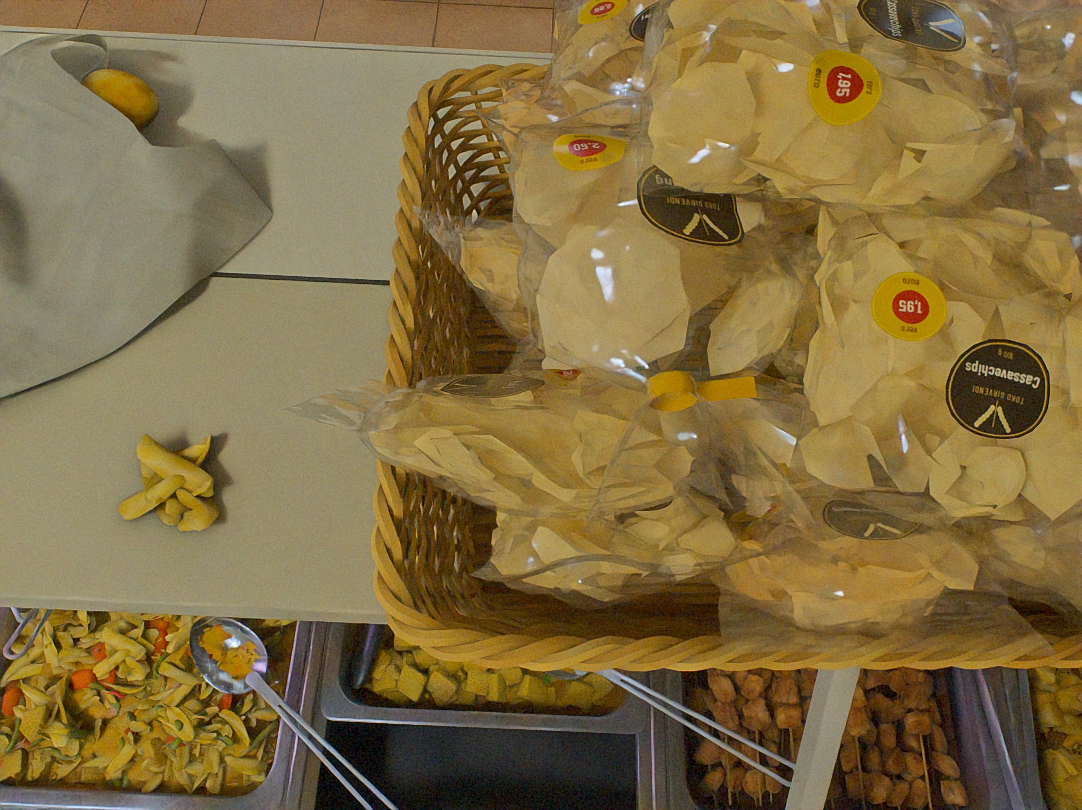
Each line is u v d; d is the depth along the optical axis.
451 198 0.638
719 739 0.943
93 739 0.906
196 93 0.679
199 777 0.890
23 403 0.550
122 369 0.564
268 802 0.860
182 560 0.506
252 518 0.519
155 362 0.567
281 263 0.606
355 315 0.588
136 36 0.707
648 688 0.914
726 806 0.925
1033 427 0.329
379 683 0.940
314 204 0.631
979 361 0.330
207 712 0.906
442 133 0.583
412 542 0.446
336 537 0.515
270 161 0.649
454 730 1.006
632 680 0.918
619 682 0.919
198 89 0.681
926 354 0.335
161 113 0.668
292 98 0.680
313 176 0.644
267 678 0.936
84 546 0.509
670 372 0.323
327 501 0.526
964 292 0.339
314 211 0.628
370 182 0.643
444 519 0.491
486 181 0.617
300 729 0.889
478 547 0.507
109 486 0.526
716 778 0.919
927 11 0.342
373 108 0.677
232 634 0.939
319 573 0.505
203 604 0.495
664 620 0.487
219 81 0.686
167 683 0.927
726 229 0.333
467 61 0.704
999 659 0.405
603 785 0.983
